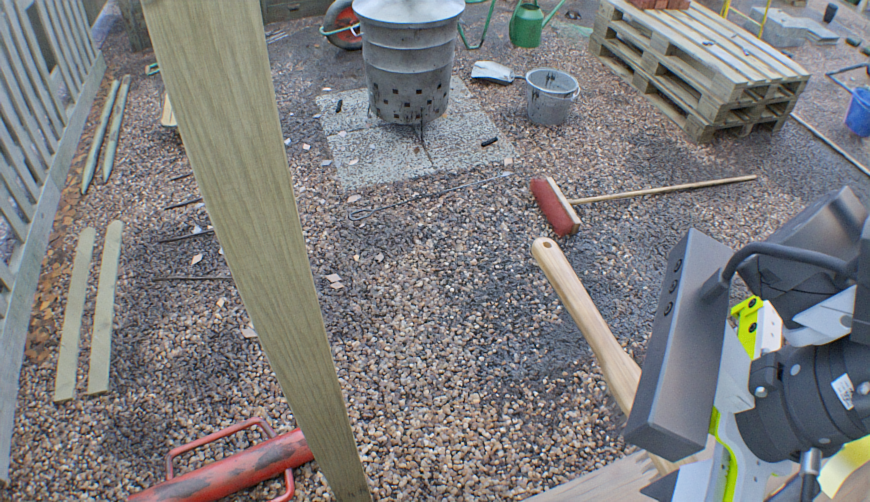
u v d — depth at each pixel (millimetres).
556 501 552
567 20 3793
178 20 342
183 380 1568
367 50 2214
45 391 1485
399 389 1594
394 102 2334
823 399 196
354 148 2472
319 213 2144
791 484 514
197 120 407
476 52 3272
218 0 343
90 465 1328
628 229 2148
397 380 1617
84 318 1709
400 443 1468
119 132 2541
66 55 2450
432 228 2103
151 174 2314
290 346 676
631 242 2087
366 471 1403
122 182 2269
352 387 1598
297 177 2315
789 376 218
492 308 1829
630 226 2159
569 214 2099
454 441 1478
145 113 2710
